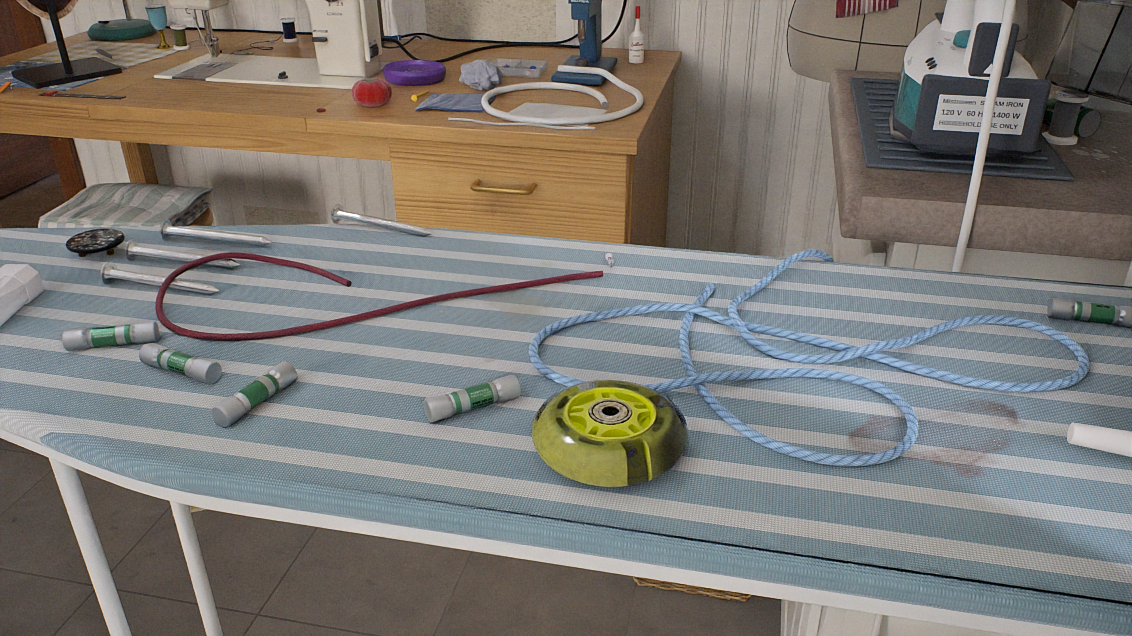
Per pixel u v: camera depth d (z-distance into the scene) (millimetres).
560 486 450
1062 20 1553
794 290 633
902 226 753
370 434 488
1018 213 727
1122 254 725
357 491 448
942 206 738
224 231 727
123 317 603
